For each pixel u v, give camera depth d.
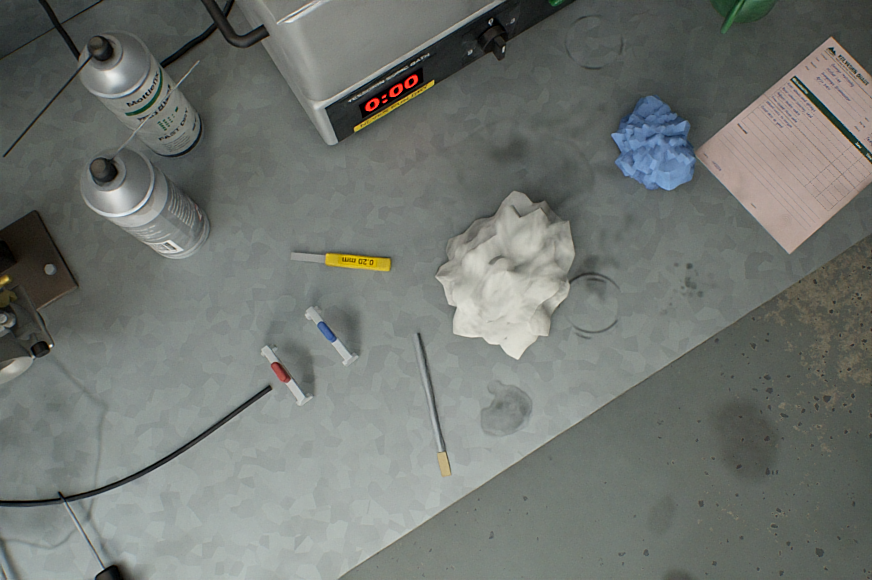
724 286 0.920
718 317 0.914
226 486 0.889
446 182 0.945
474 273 0.884
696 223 0.933
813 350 1.806
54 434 0.901
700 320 0.914
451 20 0.830
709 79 0.962
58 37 0.981
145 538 0.881
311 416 0.901
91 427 0.902
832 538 1.738
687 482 1.761
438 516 1.755
